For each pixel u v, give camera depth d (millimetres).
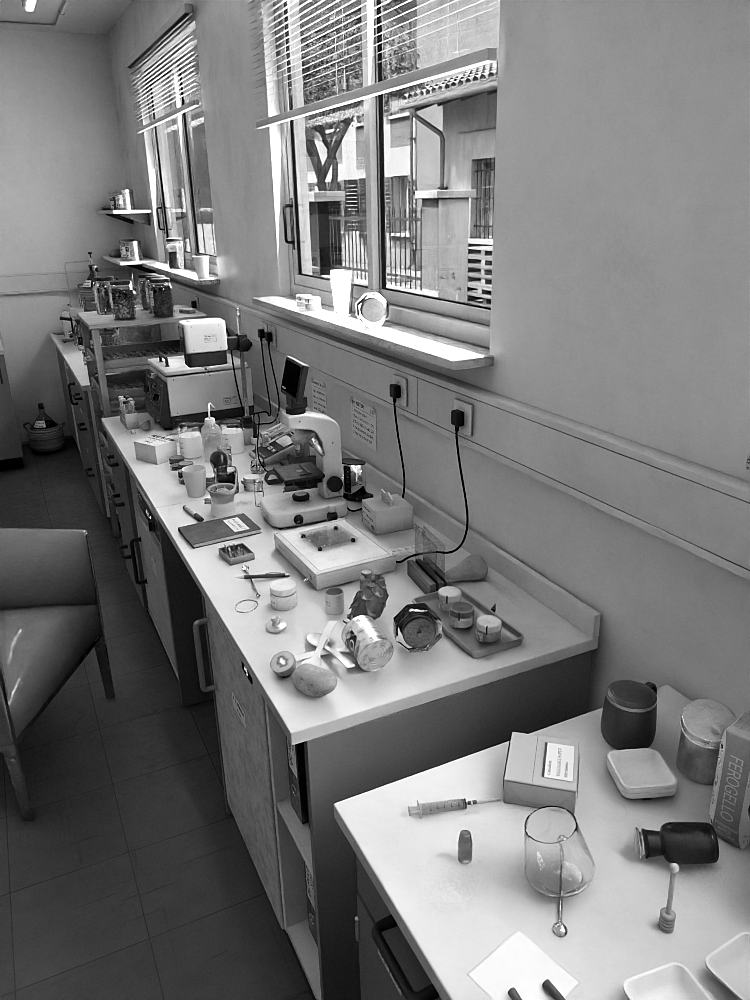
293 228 3173
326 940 1663
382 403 2485
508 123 1740
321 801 1532
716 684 1474
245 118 3327
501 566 2023
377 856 1170
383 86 2120
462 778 1323
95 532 4671
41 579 2803
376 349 2559
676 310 1404
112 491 4335
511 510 2003
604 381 1606
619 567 1665
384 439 2626
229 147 3597
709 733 1260
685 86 1303
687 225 1349
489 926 1053
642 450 1499
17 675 2452
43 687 2530
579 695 1770
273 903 2052
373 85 2170
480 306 2113
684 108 1313
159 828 2438
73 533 2825
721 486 1326
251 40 3099
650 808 1249
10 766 2406
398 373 2346
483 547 2088
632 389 1538
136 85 5038
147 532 3068
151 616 3475
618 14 1405
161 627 3197
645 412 1517
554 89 1588
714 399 1362
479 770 1341
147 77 5044
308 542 2129
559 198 1632
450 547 2202
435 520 2312
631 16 1379
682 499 1410
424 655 1683
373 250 2571
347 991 1744
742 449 1328
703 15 1249
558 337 1714
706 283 1335
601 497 1610
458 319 2215
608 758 1304
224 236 3926
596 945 1023
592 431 1627
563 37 1539
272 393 3662
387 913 1223
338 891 1632
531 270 1758
